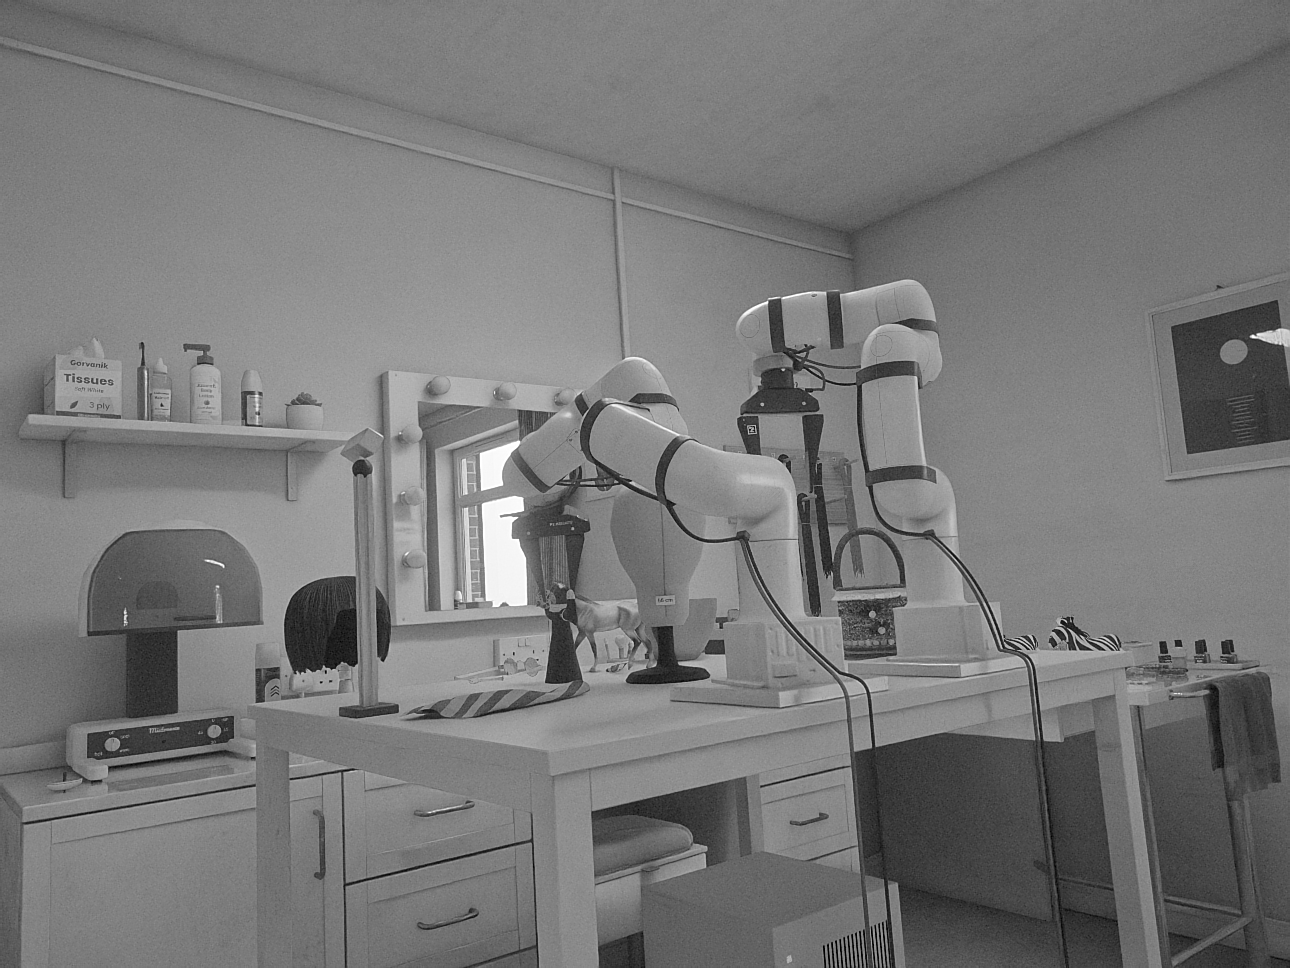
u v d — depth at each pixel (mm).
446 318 2616
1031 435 3118
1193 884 2710
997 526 3206
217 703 2146
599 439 1252
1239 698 2180
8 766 1894
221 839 1681
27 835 1513
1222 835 2654
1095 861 2926
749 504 1167
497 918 1972
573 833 891
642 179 3115
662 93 2611
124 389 2114
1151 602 2812
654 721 1034
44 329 2037
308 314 2385
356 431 2421
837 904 1612
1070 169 3038
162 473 2138
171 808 1637
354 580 1955
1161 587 2791
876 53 2483
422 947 1871
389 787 1871
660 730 961
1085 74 2658
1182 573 2748
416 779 1107
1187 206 2761
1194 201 2747
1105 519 2923
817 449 1591
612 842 2246
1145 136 2859
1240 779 2139
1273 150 2595
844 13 2302
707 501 1140
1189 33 2491
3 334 1992
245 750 1889
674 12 2255
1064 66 2609
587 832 900
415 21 2230
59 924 1526
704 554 3070
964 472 3309
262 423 2171
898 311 1455
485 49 2357
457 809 1911
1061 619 2357
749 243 3382
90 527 2041
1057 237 3065
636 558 1501
